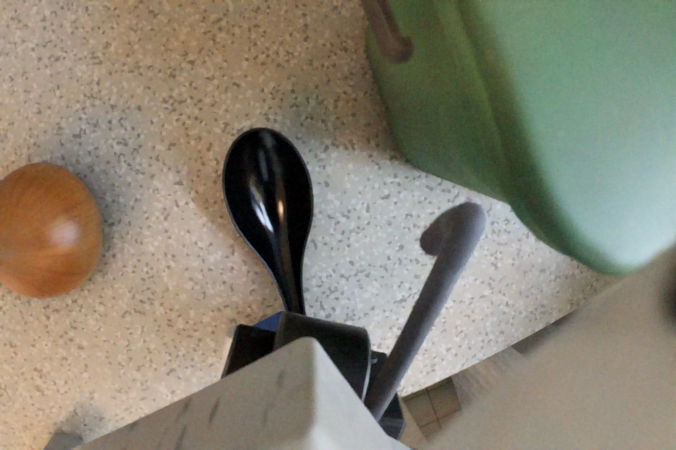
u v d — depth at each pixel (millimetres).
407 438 1252
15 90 250
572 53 93
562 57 93
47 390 270
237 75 262
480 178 155
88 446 110
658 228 99
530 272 290
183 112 262
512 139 98
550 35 92
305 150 270
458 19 104
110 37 253
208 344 276
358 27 266
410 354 130
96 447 107
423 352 288
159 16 255
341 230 276
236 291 274
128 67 256
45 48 249
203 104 262
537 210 100
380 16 124
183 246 269
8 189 204
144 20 254
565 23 92
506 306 290
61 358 269
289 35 263
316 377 88
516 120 95
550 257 290
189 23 257
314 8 262
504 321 291
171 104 261
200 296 273
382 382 137
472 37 98
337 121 270
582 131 95
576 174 95
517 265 288
